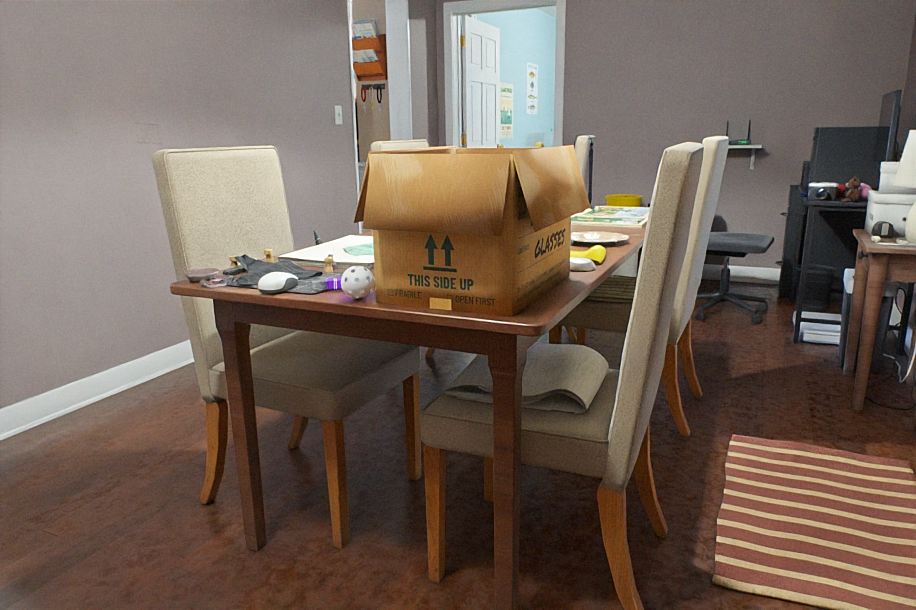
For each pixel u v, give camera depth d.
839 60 4.324
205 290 1.549
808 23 4.348
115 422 2.657
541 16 7.747
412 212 1.274
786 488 2.078
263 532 1.830
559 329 2.563
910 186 2.426
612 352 3.383
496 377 1.365
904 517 1.909
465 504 2.030
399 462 2.295
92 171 2.788
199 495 2.108
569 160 1.501
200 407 2.788
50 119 2.606
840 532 1.849
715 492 2.073
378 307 1.358
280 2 3.729
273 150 2.150
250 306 1.601
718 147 2.179
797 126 4.510
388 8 5.024
